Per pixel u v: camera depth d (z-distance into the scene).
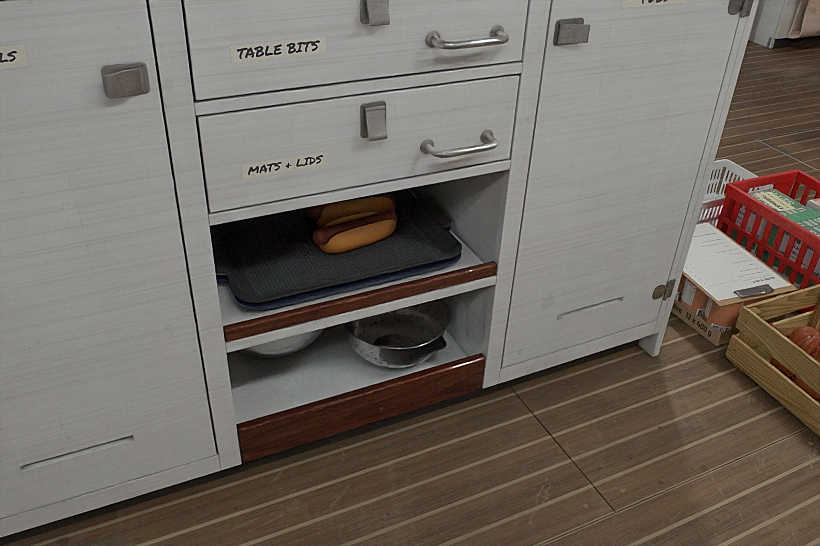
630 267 1.402
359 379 1.382
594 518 1.238
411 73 0.980
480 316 1.361
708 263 1.717
